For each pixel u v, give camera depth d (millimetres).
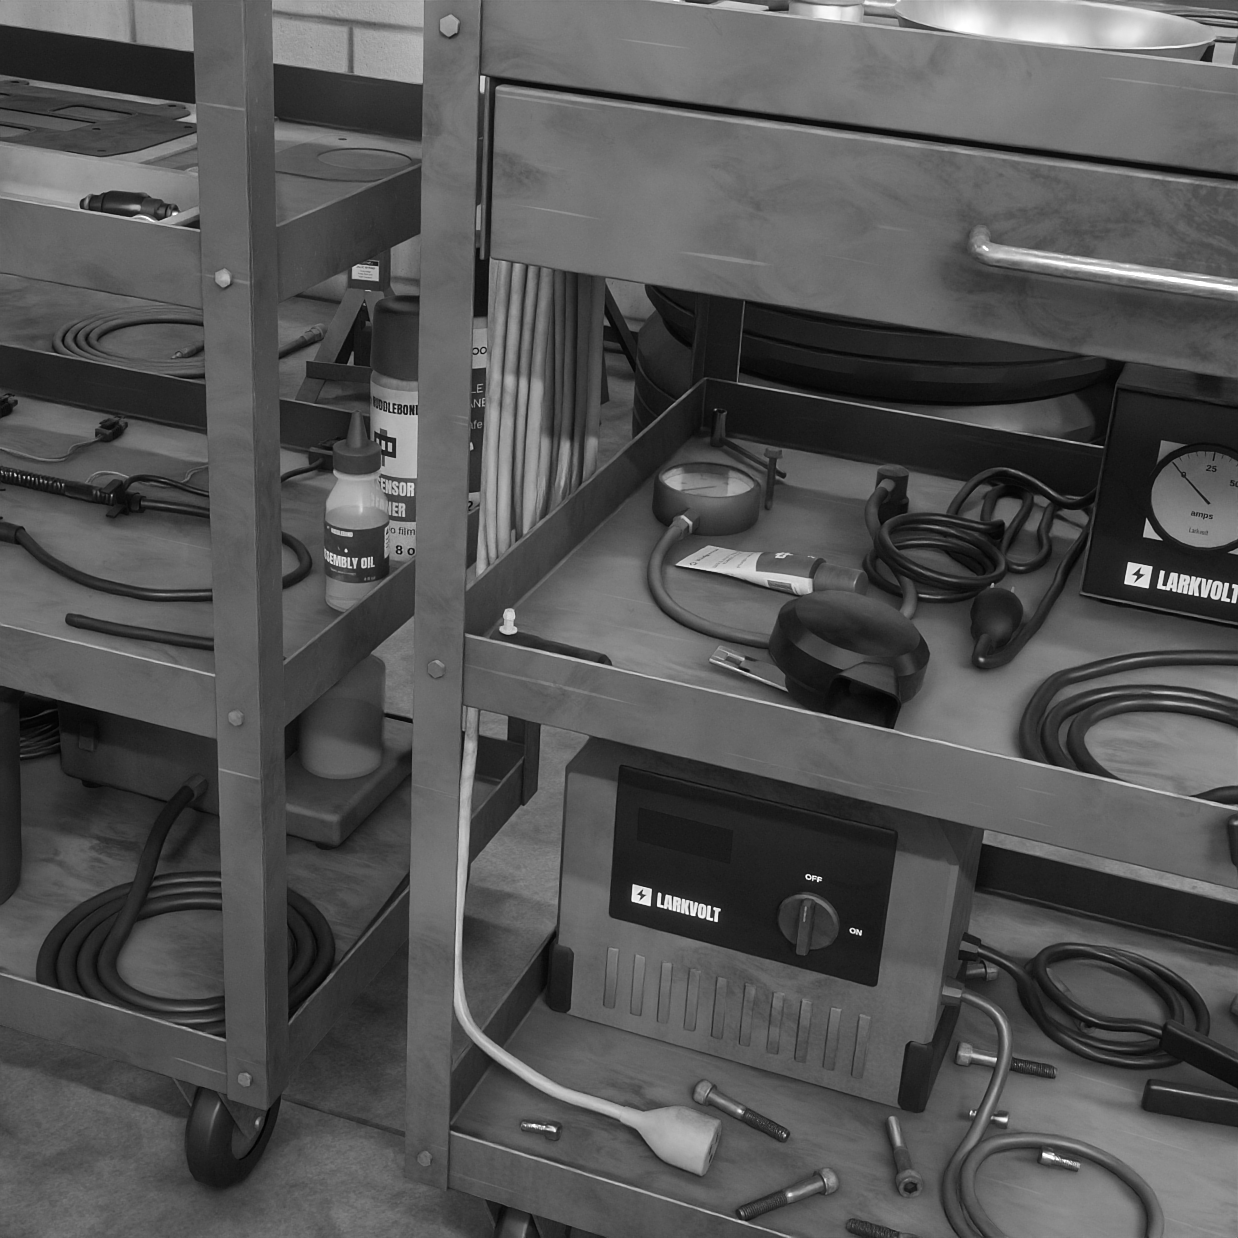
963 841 1263
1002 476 1428
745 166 916
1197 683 1171
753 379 2444
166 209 1181
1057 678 1145
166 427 1661
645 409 2612
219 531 1130
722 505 1317
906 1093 1320
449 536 1052
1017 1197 1263
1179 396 1188
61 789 1640
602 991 1382
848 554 1315
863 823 1253
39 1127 1456
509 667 1075
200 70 1020
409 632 2237
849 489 1423
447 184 973
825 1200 1249
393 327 1358
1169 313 874
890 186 896
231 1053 1290
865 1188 1262
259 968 1251
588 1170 1261
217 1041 1294
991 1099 1294
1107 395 2507
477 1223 1393
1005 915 1556
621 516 1350
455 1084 1288
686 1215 1182
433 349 1012
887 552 1246
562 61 931
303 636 1321
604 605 1218
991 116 871
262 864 1217
